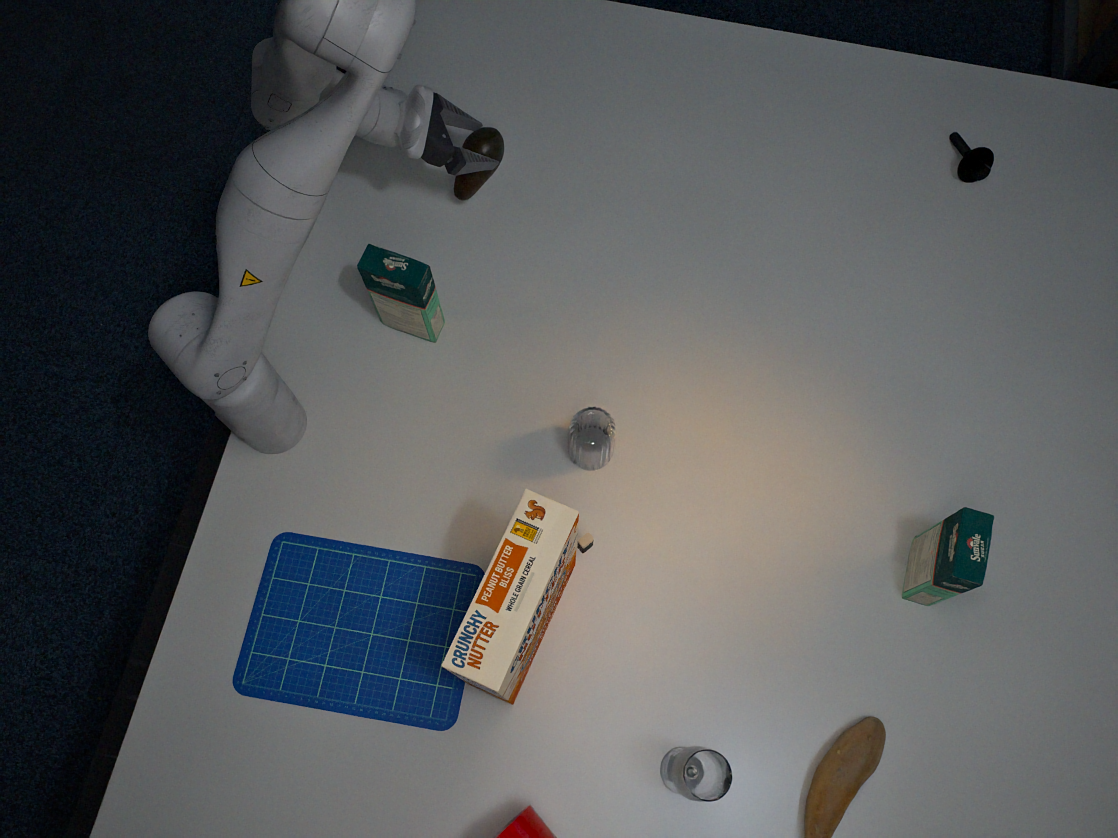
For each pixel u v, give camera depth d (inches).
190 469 85.70
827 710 47.62
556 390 53.17
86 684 79.28
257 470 51.29
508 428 52.36
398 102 47.16
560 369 53.60
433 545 50.08
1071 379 53.97
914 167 58.58
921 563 47.59
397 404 52.71
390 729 46.94
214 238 93.70
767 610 49.25
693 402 53.08
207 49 101.38
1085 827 46.01
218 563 49.55
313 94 39.74
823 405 53.16
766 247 56.50
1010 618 49.34
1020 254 56.65
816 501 51.27
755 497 51.29
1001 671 48.43
